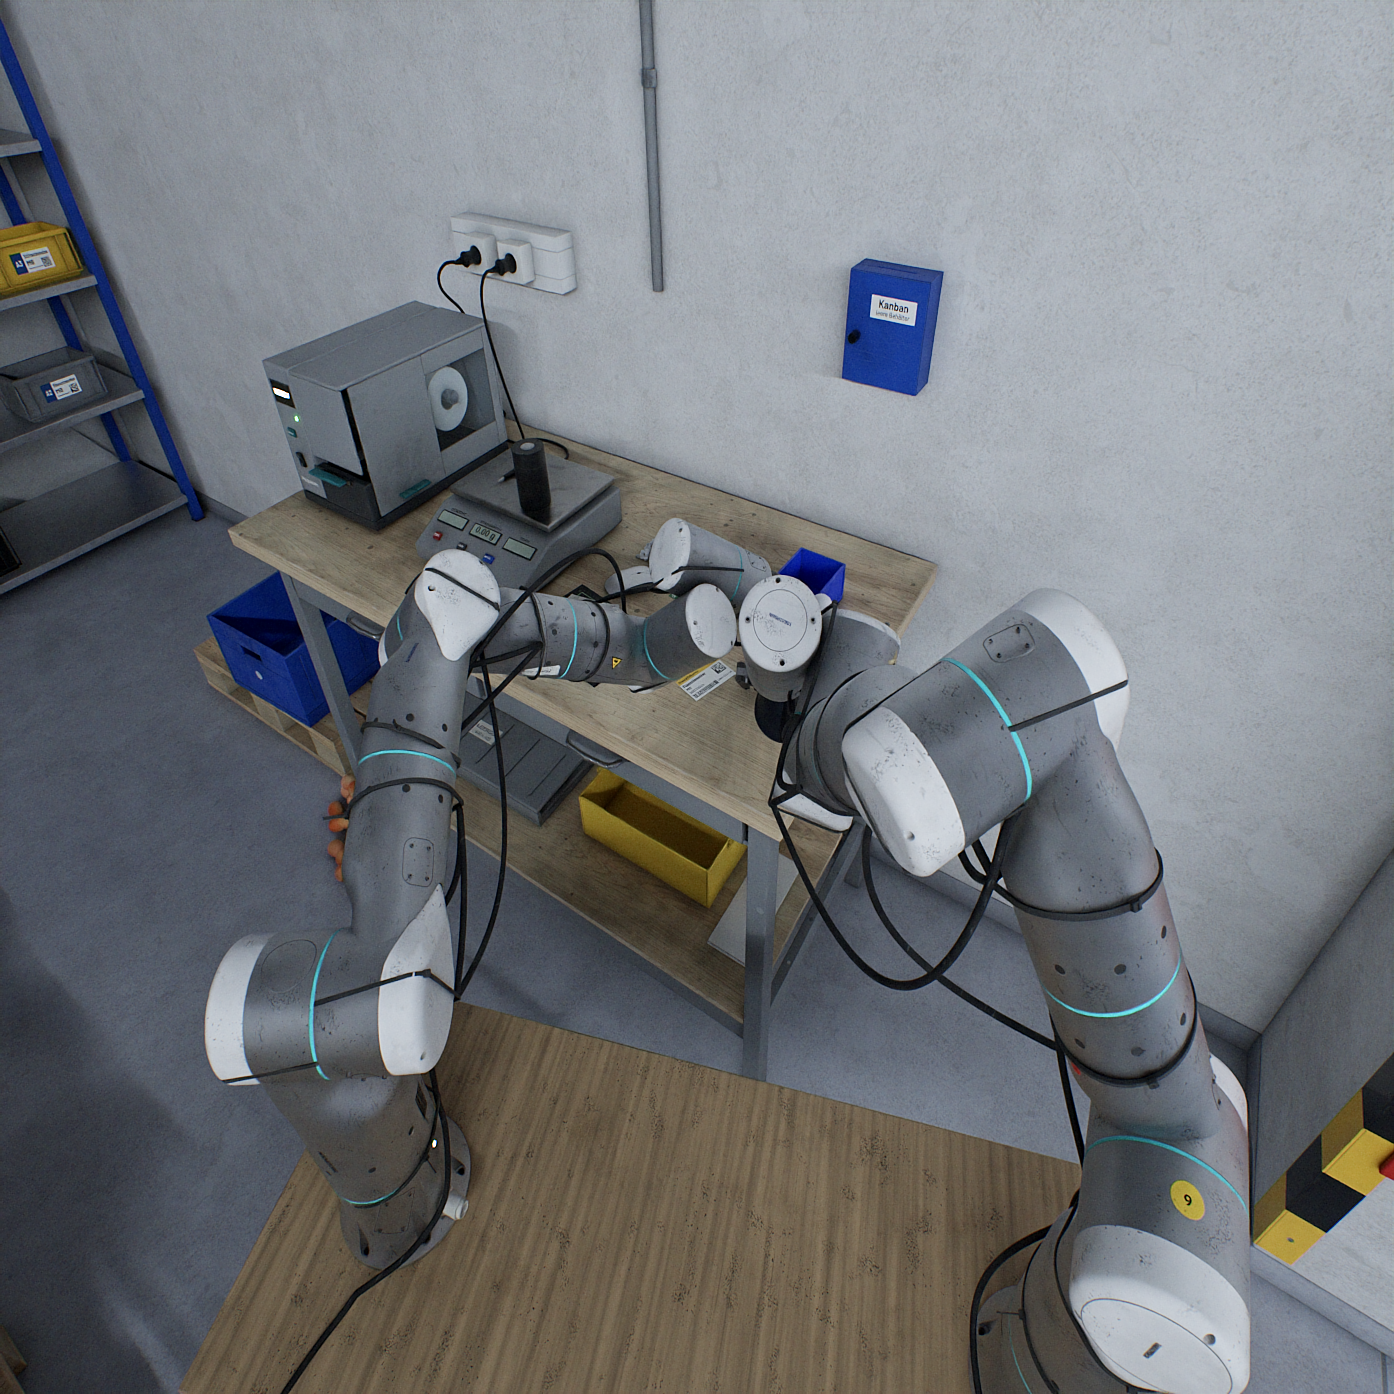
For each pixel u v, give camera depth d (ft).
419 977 2.335
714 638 3.756
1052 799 1.682
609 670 3.781
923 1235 3.082
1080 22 3.808
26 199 10.727
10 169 10.532
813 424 5.648
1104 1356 1.971
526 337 6.795
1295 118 3.557
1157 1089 1.846
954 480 5.260
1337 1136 4.350
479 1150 3.307
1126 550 4.859
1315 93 3.486
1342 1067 4.578
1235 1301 1.782
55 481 11.926
